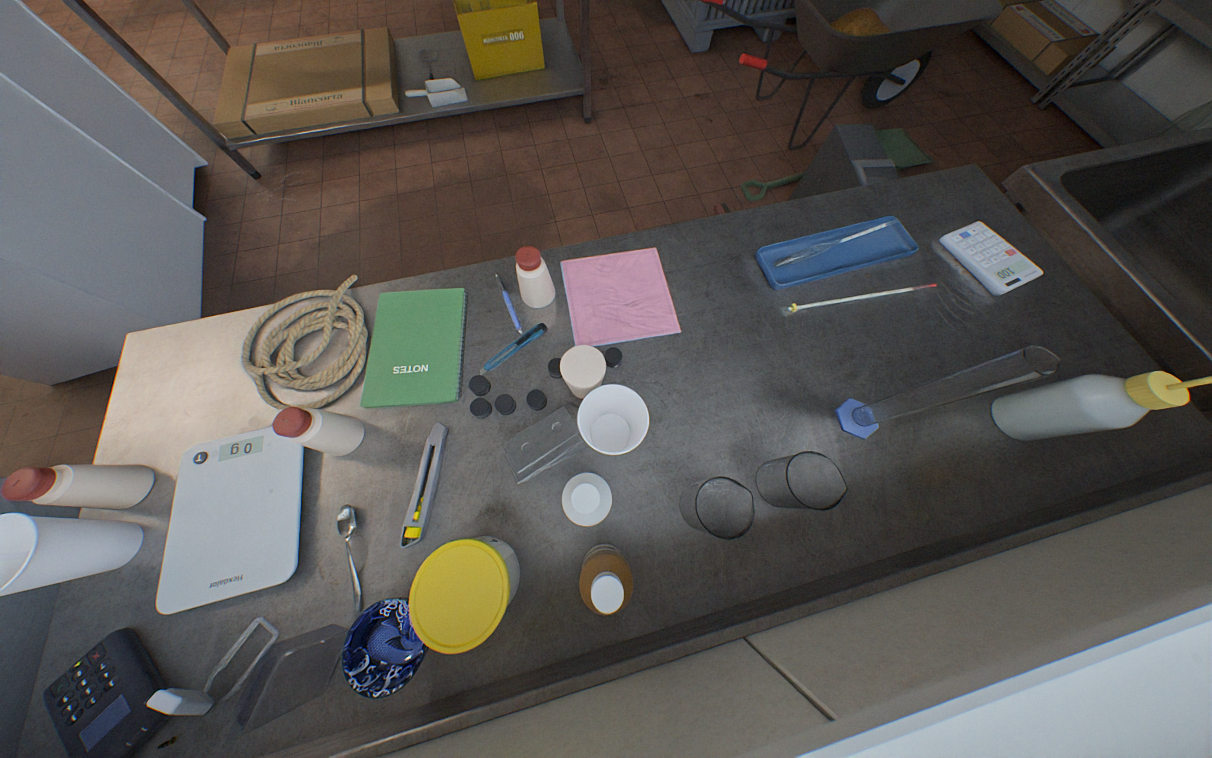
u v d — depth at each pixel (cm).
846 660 31.2
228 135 176.8
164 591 45.0
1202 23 164.4
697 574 47.6
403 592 46.6
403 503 50.7
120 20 250.0
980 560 43.1
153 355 58.9
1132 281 66.2
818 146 207.1
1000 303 63.7
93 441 141.6
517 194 191.8
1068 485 52.1
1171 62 198.1
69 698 40.6
